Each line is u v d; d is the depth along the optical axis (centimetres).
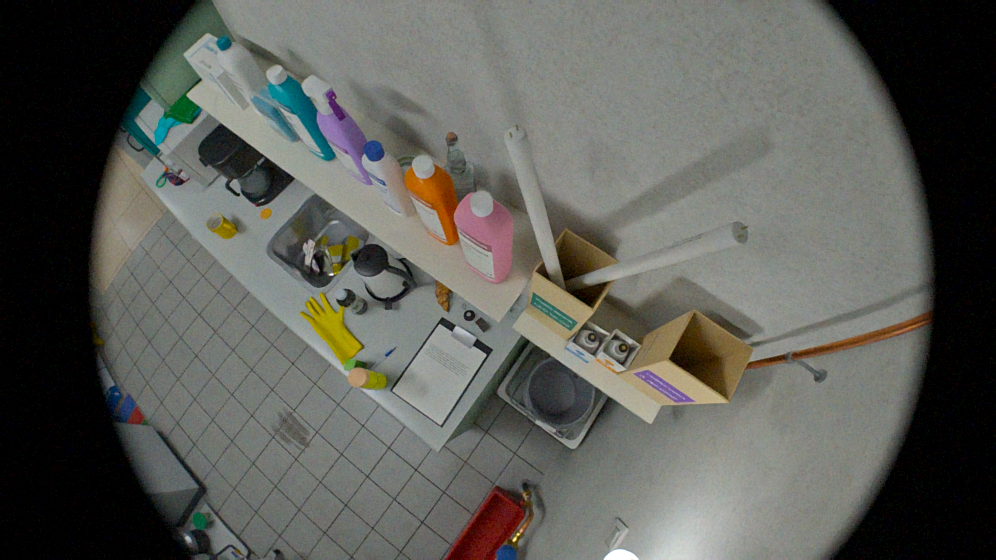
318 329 132.7
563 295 66.0
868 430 37.5
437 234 76.4
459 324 135.6
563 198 68.8
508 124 60.6
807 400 52.3
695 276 63.0
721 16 28.7
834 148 31.2
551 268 65.8
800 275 46.9
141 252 240.5
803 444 47.4
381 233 81.2
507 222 57.6
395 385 128.0
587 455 148.5
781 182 38.2
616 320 93.9
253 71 78.9
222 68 77.1
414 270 142.3
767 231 45.0
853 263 39.5
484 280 77.9
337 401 211.0
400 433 206.2
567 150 57.0
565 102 49.0
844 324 48.0
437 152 85.2
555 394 169.4
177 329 222.5
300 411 208.6
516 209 83.5
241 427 204.3
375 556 184.4
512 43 45.8
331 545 185.3
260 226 147.9
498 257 64.0
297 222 150.8
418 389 127.6
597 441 148.4
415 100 71.9
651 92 39.8
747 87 32.4
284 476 196.4
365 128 90.7
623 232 65.8
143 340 219.2
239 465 197.1
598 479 118.3
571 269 81.7
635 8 32.9
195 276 234.9
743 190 42.5
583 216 69.6
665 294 74.4
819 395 50.4
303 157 87.8
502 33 45.3
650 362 68.4
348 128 69.1
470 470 200.4
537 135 58.4
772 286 52.3
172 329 222.4
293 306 137.0
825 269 43.2
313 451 201.5
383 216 82.6
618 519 84.5
